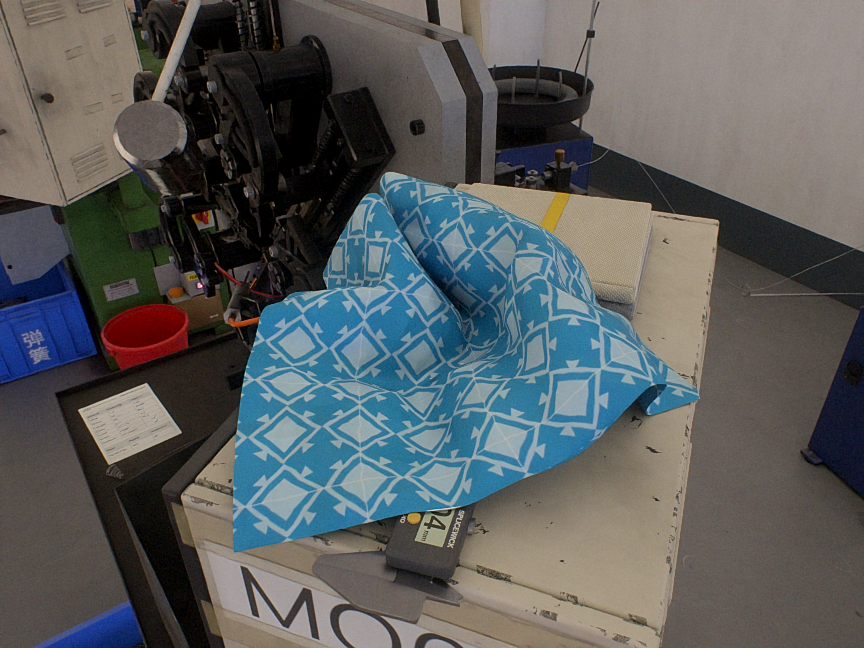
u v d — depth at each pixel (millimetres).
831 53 3025
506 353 428
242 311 859
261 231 1152
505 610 331
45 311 2867
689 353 480
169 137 736
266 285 1409
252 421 397
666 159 3909
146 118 735
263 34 982
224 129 971
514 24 4229
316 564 340
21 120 1986
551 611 323
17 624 2029
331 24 861
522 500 376
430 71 723
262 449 384
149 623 1144
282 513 357
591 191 4397
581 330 372
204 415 1549
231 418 432
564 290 425
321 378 431
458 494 355
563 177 1465
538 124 3215
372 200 497
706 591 2089
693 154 3754
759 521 2297
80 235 2665
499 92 3593
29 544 2254
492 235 450
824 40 3032
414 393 445
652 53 3766
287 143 987
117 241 2750
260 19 970
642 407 420
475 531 360
